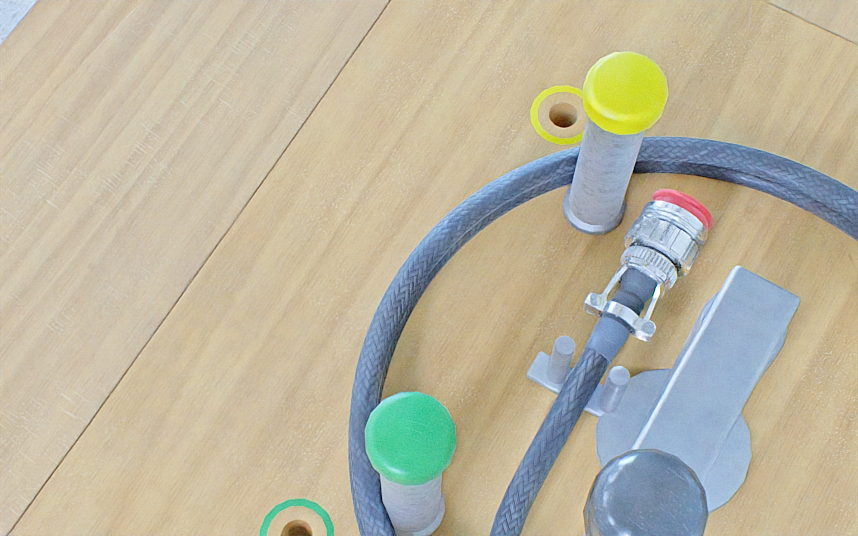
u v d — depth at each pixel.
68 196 0.611
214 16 0.645
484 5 0.646
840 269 0.597
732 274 0.443
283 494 0.562
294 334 0.587
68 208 0.609
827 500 0.561
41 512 0.560
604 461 0.562
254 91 0.630
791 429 0.571
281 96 0.629
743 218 0.606
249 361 0.583
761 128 0.622
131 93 0.630
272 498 0.562
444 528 0.557
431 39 0.640
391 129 0.623
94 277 0.597
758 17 0.643
